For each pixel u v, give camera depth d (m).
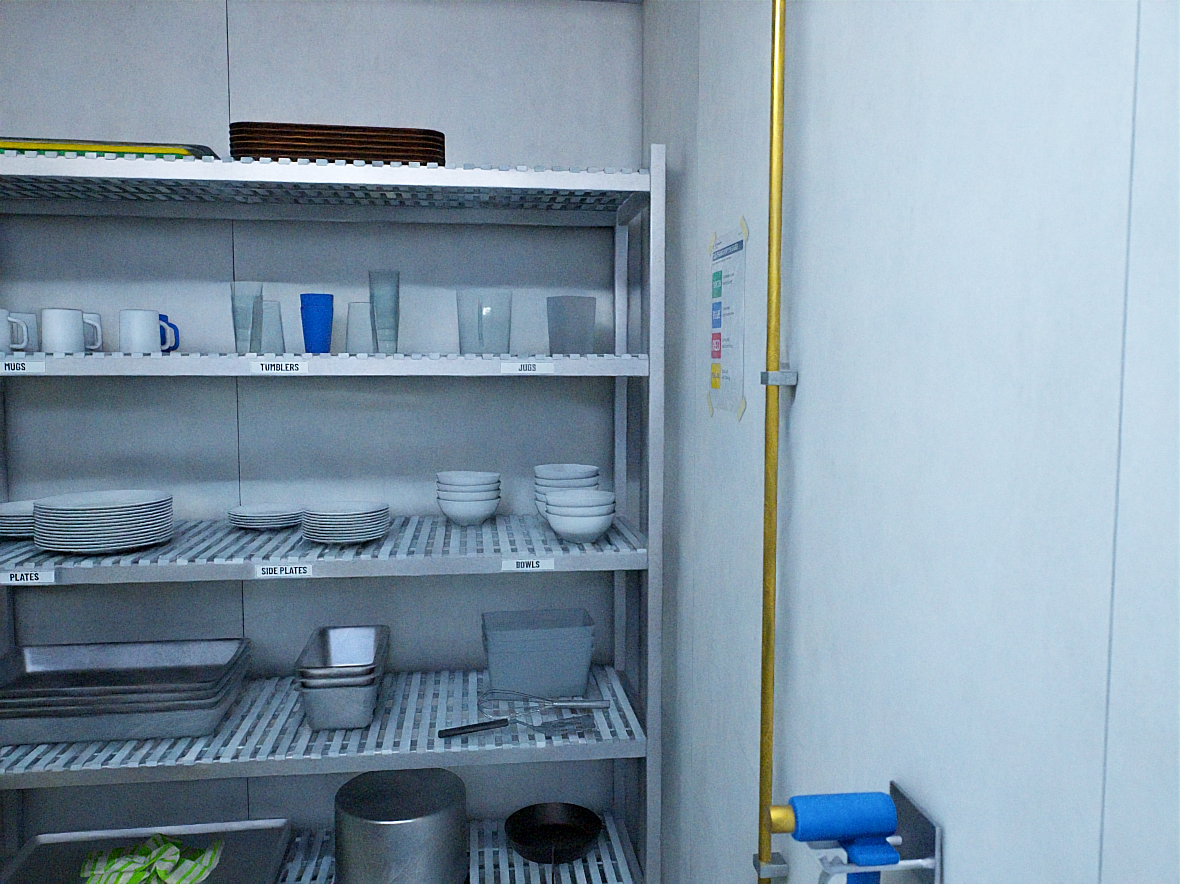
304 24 2.240
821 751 1.170
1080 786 0.671
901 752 0.951
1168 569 0.584
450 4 2.278
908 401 0.930
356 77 2.264
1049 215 0.701
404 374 1.843
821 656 1.168
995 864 0.781
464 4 2.283
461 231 2.323
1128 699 0.621
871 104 1.010
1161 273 0.588
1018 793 0.747
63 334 1.925
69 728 1.908
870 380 1.018
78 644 2.182
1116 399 0.630
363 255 2.298
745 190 1.474
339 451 2.326
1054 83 0.694
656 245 1.882
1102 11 0.641
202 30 2.212
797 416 1.247
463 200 2.154
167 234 2.237
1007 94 0.755
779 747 1.331
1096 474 0.651
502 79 2.307
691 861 1.878
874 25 1.001
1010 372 0.754
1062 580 0.689
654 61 2.188
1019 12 0.737
